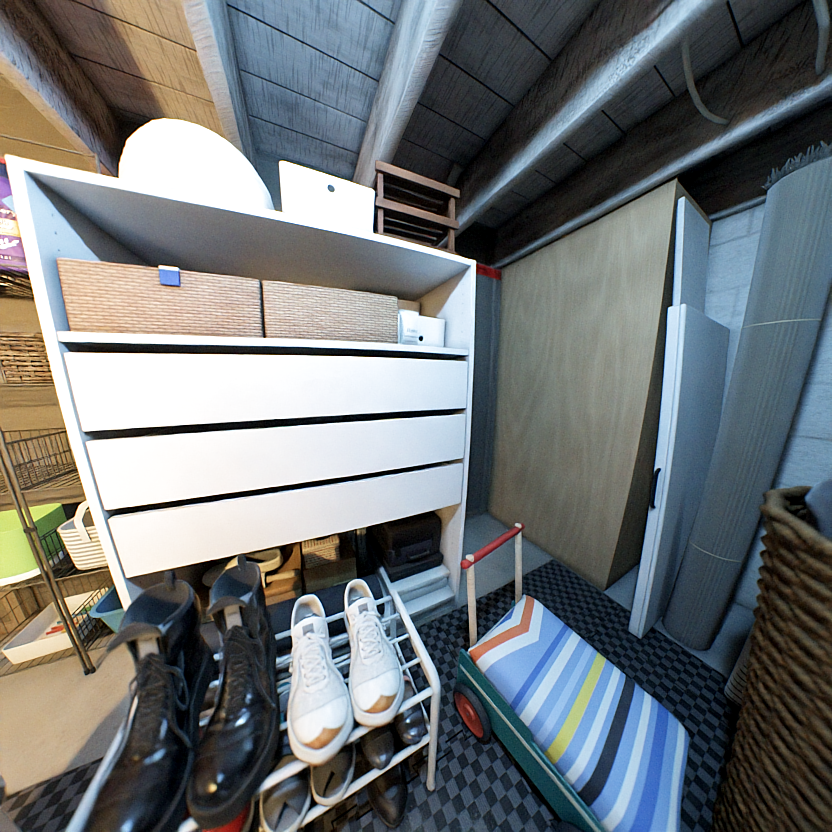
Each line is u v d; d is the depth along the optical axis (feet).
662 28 1.326
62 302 1.313
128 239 1.757
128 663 2.391
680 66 1.931
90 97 2.000
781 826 0.947
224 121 1.880
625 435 3.114
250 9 1.649
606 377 3.278
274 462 1.962
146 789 0.842
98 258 1.586
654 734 1.377
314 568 2.826
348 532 3.456
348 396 2.136
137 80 2.038
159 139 1.419
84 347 1.458
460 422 2.711
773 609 1.063
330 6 1.654
